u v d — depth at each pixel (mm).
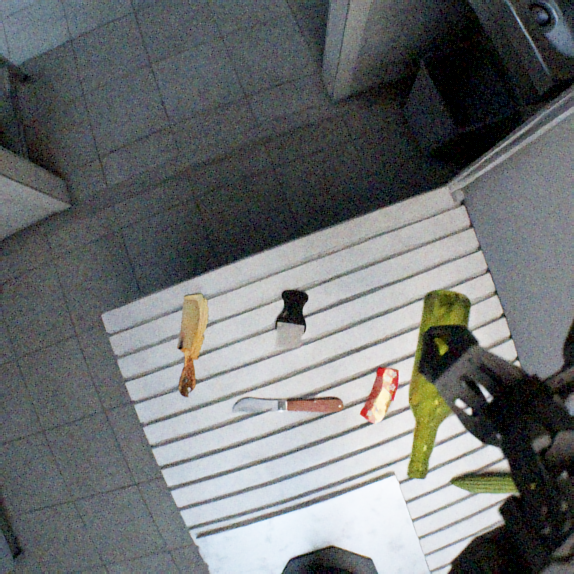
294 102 1476
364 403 725
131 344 731
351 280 737
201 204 1456
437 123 1233
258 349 731
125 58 1490
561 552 197
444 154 1453
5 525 1374
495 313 733
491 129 1393
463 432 729
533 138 465
